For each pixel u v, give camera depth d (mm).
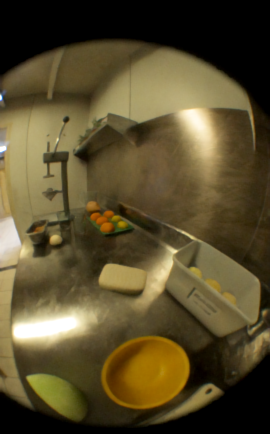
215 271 259
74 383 70
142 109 366
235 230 225
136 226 649
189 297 204
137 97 340
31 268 324
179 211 415
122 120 396
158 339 129
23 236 1226
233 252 237
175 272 238
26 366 67
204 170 273
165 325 192
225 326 107
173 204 434
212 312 144
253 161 106
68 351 133
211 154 226
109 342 164
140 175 557
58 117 778
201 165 276
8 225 2642
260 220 139
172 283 252
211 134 189
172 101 222
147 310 234
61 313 212
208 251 283
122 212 756
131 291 270
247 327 88
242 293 161
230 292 201
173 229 438
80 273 337
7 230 2346
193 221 368
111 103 533
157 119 333
